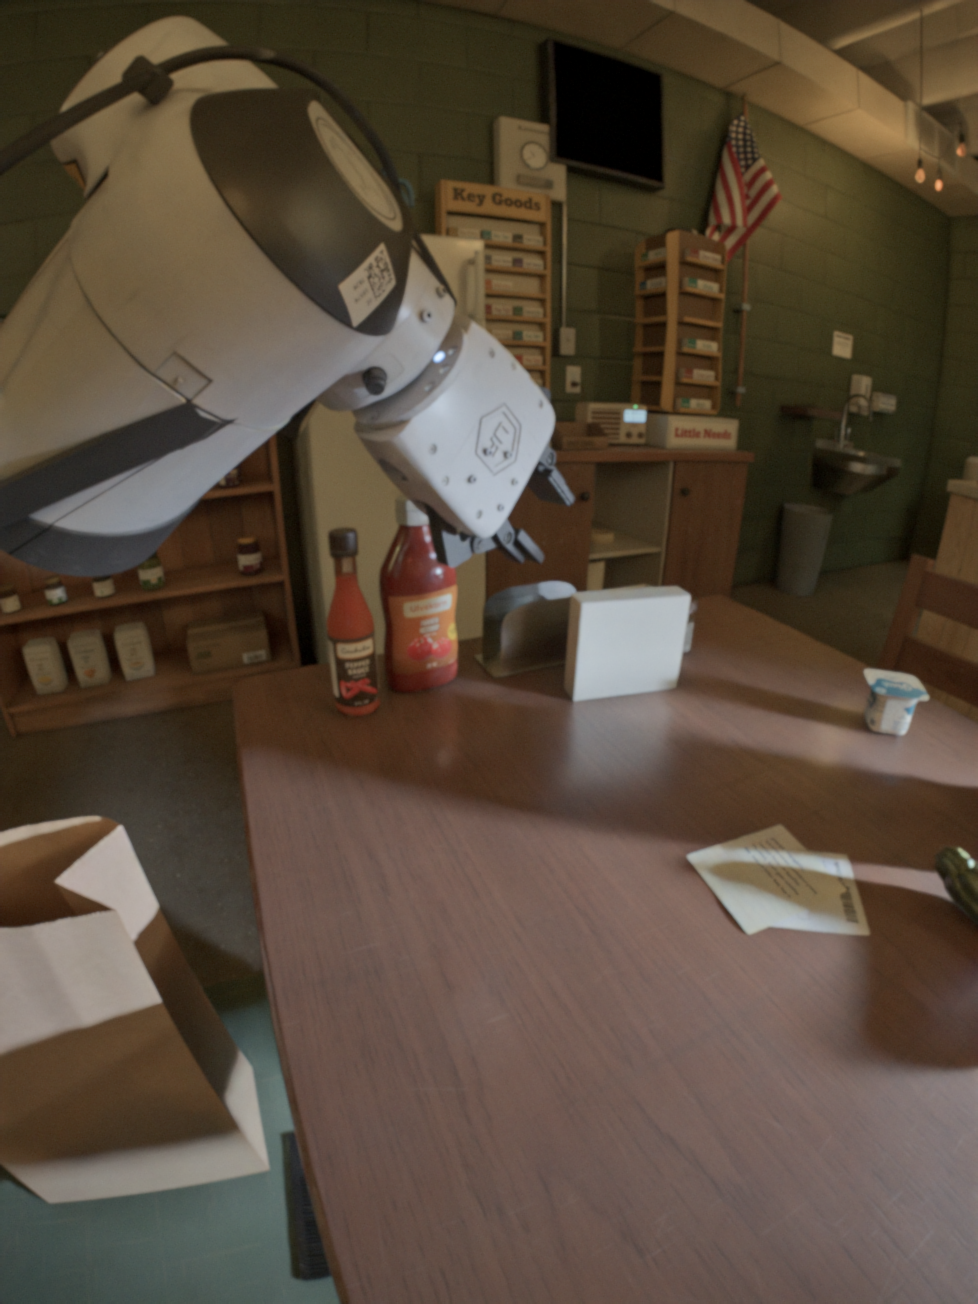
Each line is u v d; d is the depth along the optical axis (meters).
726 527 2.295
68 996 0.264
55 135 0.082
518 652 0.646
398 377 0.246
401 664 0.598
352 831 0.422
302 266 0.118
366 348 0.156
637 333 2.233
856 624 2.675
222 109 0.101
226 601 2.201
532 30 1.661
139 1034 0.294
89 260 0.113
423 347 0.241
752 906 0.337
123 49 0.116
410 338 0.235
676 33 1.595
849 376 2.948
